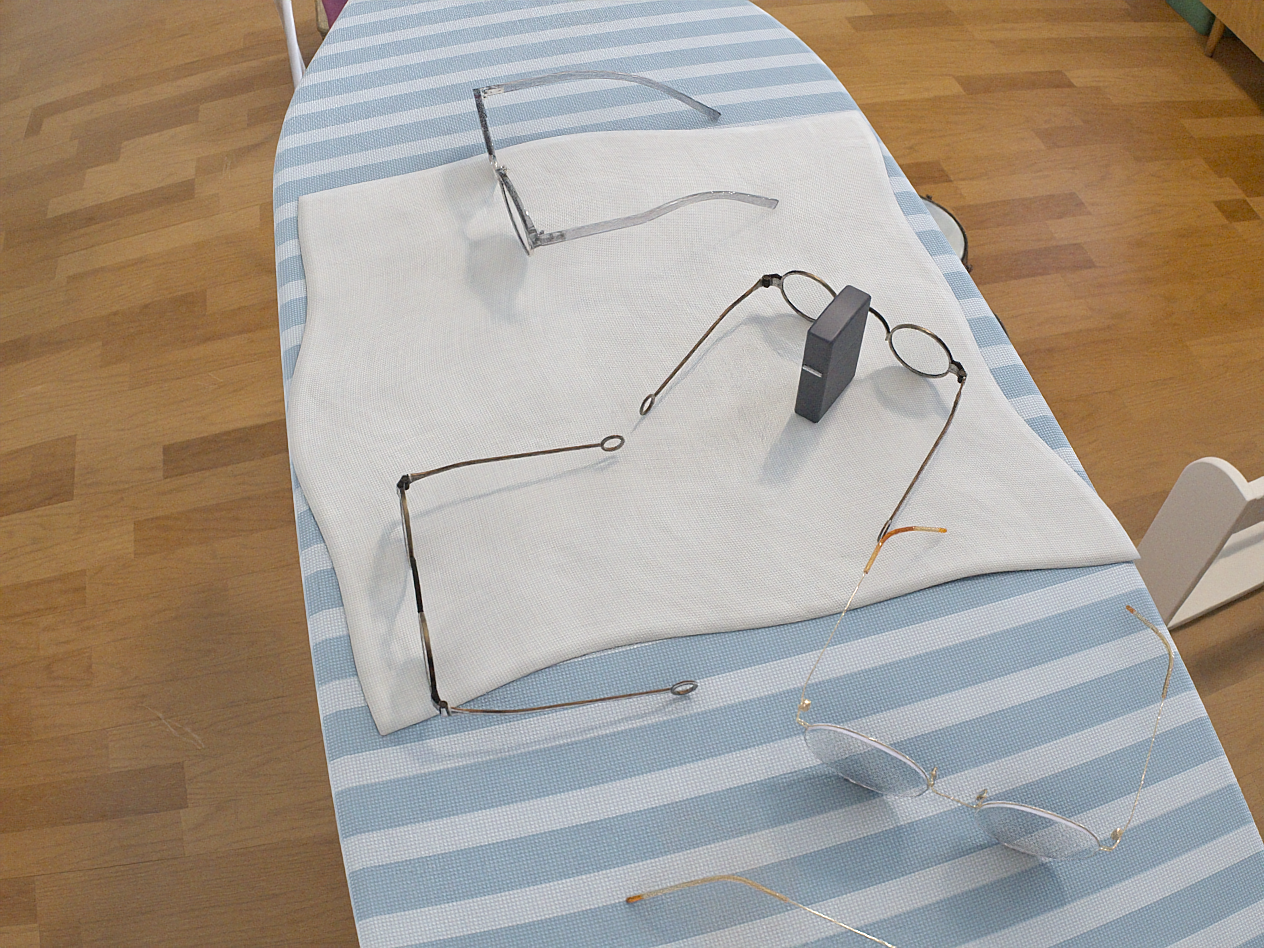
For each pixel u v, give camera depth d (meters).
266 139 2.108
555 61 0.711
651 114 0.674
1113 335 1.794
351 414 0.535
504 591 0.479
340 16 0.759
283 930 1.230
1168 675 0.420
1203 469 1.257
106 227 1.970
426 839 0.414
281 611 1.492
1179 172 2.075
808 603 0.475
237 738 1.379
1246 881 0.392
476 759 0.435
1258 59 2.393
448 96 0.689
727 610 0.473
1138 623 0.467
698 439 0.526
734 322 0.570
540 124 0.669
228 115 2.166
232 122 2.150
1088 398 1.712
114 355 1.772
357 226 0.614
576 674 0.457
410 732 0.441
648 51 0.717
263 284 1.861
